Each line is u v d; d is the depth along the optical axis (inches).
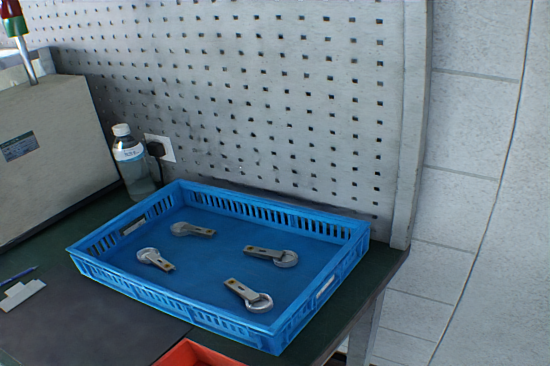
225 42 27.79
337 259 25.94
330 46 24.22
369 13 21.64
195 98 32.64
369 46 22.98
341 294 27.46
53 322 25.88
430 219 30.06
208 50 28.95
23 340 24.32
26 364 22.53
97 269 28.56
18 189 32.37
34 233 34.77
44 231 35.90
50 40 37.68
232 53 28.11
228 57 28.50
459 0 19.76
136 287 26.78
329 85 26.01
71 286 29.19
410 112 23.84
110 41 33.39
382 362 45.95
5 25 29.18
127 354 23.48
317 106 27.47
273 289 27.73
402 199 28.01
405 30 20.83
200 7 26.84
